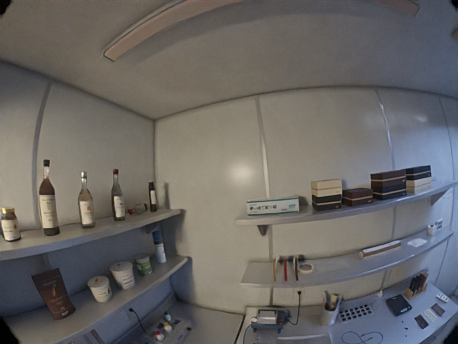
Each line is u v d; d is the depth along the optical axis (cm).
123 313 60.4
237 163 103.2
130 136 99.2
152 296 89.6
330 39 47.3
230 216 102.5
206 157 109.6
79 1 15.2
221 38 51.3
